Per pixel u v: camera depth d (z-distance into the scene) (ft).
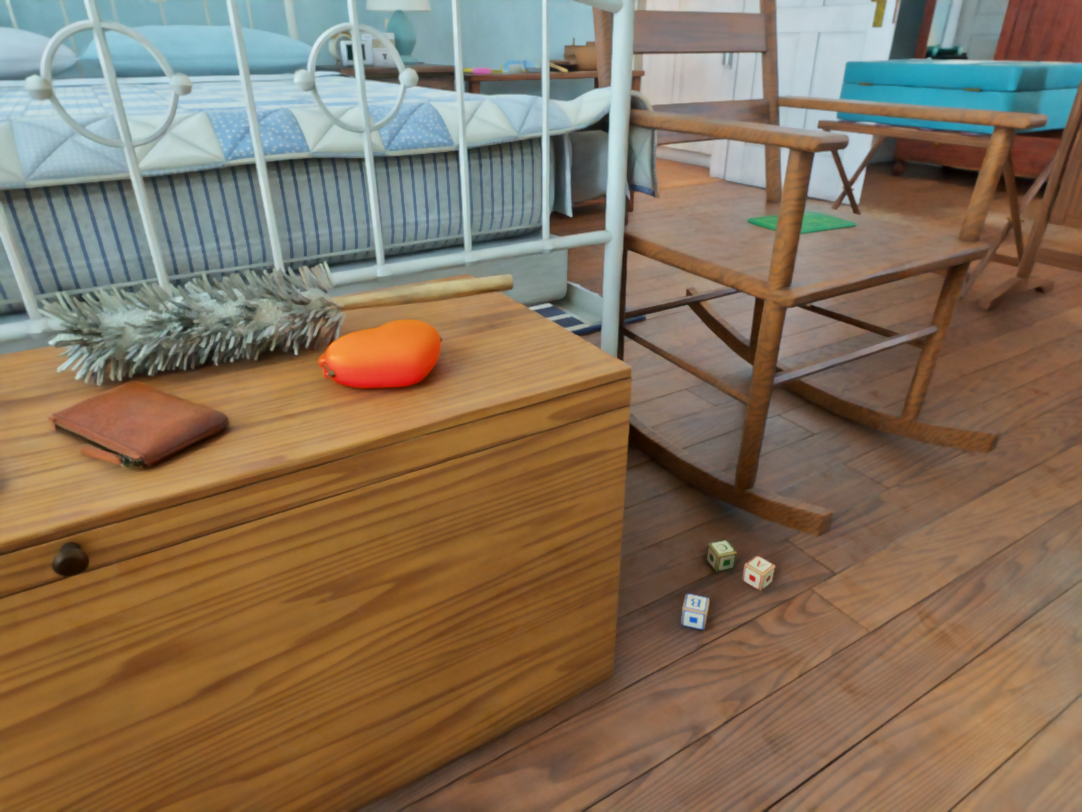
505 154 3.833
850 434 4.893
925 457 4.624
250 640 1.977
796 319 6.903
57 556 1.553
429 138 3.485
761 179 12.896
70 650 1.713
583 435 2.352
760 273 3.516
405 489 2.053
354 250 3.642
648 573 3.620
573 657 2.823
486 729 2.709
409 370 2.136
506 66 9.915
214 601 1.868
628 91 3.673
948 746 2.733
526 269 4.186
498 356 2.422
